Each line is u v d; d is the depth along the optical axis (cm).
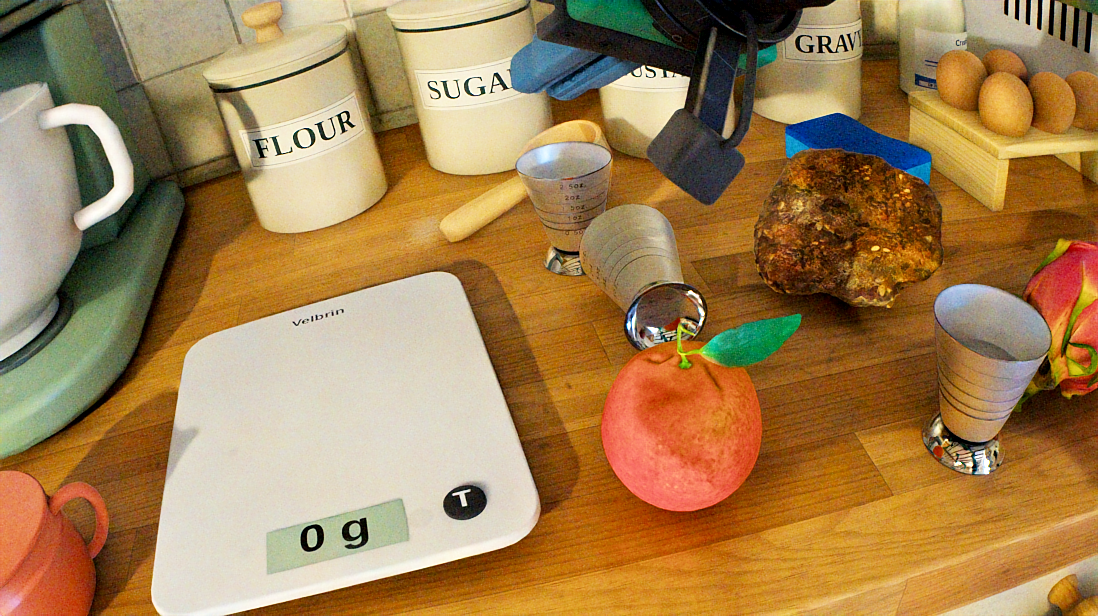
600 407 38.5
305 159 56.0
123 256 57.7
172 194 66.1
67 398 47.0
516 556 33.3
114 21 63.9
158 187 67.5
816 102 54.9
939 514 28.7
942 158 46.9
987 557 26.9
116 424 47.8
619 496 34.2
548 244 50.7
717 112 19.9
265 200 59.4
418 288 46.7
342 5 65.1
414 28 53.5
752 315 40.8
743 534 31.0
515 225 53.5
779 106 57.2
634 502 33.7
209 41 66.5
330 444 38.4
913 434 32.0
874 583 27.6
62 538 34.8
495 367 42.6
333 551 33.4
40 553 33.3
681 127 19.9
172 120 71.6
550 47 26.9
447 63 54.4
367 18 66.2
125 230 61.7
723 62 19.5
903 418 32.9
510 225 53.6
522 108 57.1
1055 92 37.8
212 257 61.5
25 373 48.4
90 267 58.0
